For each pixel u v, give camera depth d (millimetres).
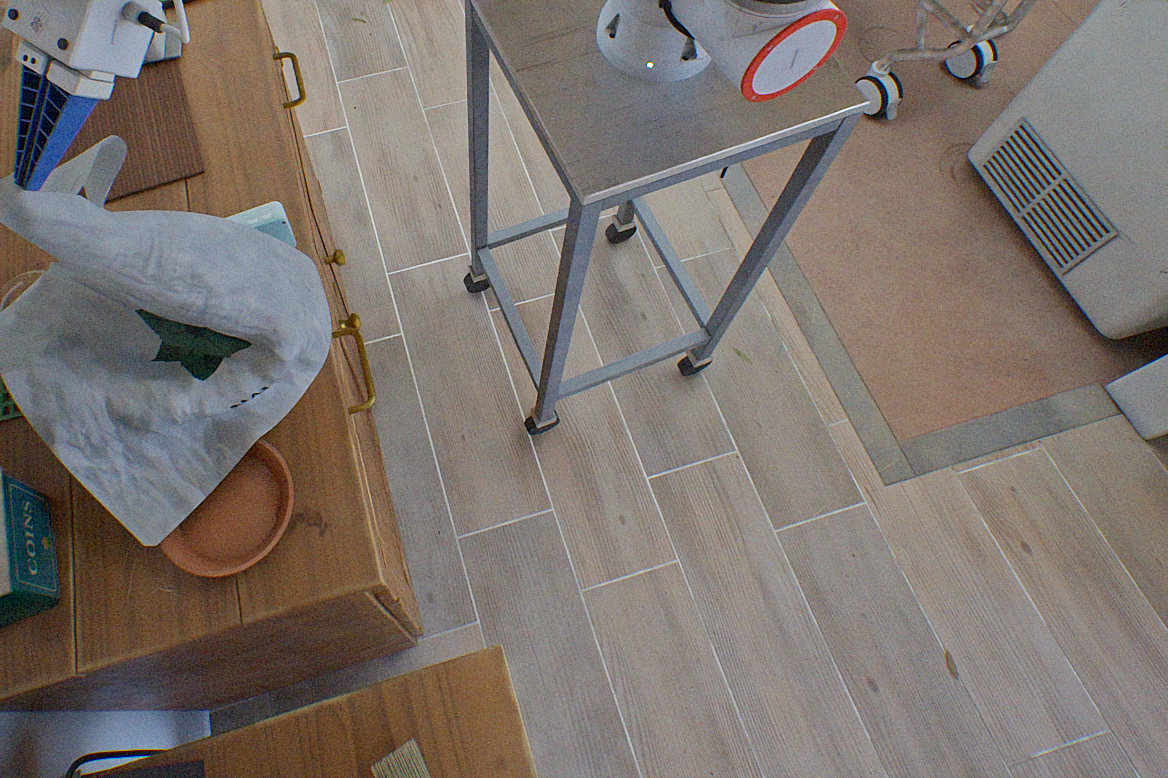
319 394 779
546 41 1010
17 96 980
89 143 935
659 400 1683
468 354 1744
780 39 745
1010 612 1468
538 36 1015
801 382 1697
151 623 679
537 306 1799
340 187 1972
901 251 1851
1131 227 1576
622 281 1826
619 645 1452
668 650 1447
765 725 1386
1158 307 1572
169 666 858
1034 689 1407
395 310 1801
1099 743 1367
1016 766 1352
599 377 1498
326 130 2063
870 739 1374
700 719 1392
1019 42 2170
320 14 2274
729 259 1849
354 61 2181
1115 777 1344
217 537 710
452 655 1450
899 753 1363
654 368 1719
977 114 2048
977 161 1912
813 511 1564
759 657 1438
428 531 1559
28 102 472
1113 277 1640
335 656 1229
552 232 1895
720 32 782
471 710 767
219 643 822
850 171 1967
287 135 941
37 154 471
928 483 1586
